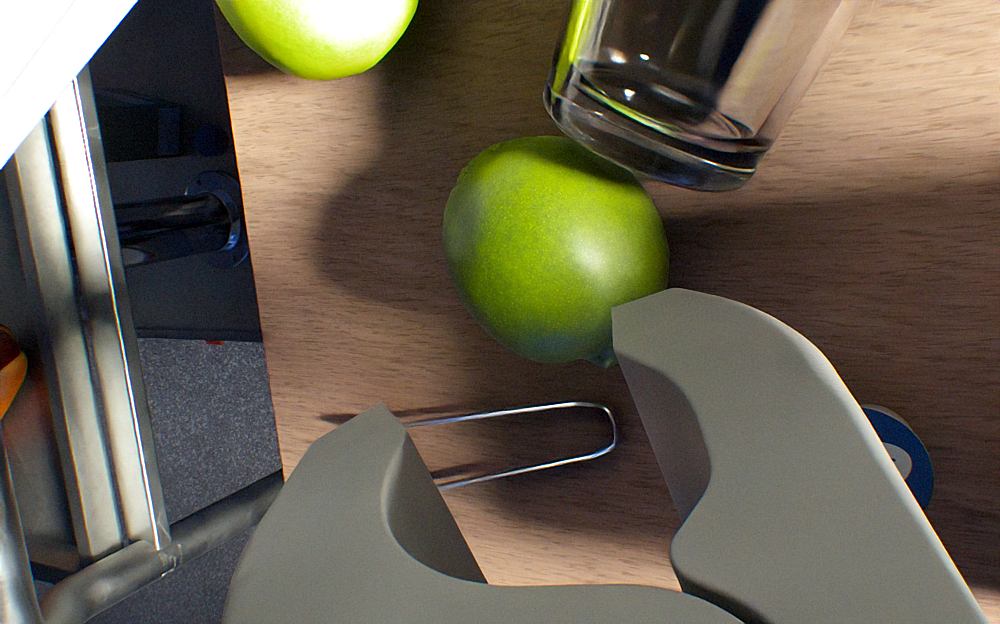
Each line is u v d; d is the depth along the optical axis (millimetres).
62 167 489
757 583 84
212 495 1785
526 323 253
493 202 251
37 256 479
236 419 1705
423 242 334
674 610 85
